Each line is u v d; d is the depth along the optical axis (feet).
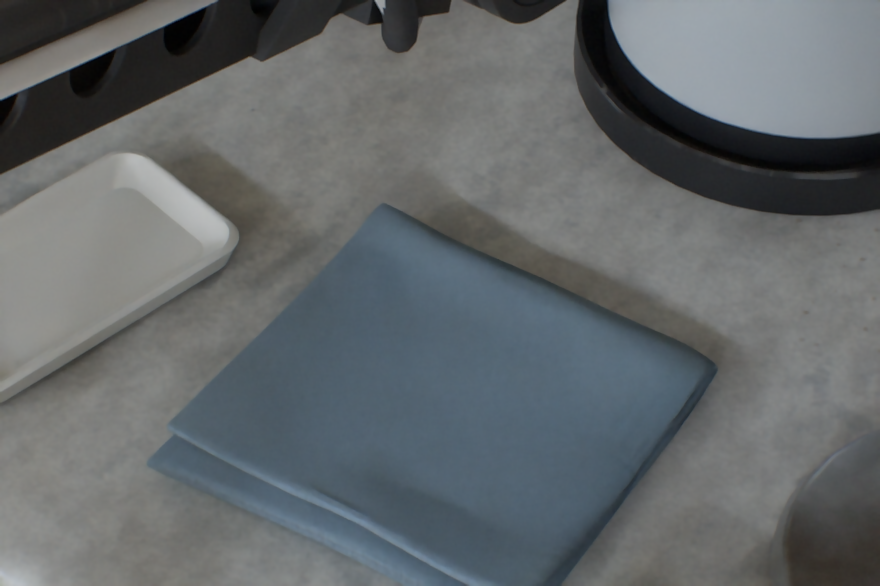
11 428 3.049
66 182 3.283
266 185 3.352
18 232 3.248
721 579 2.915
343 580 2.902
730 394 3.113
